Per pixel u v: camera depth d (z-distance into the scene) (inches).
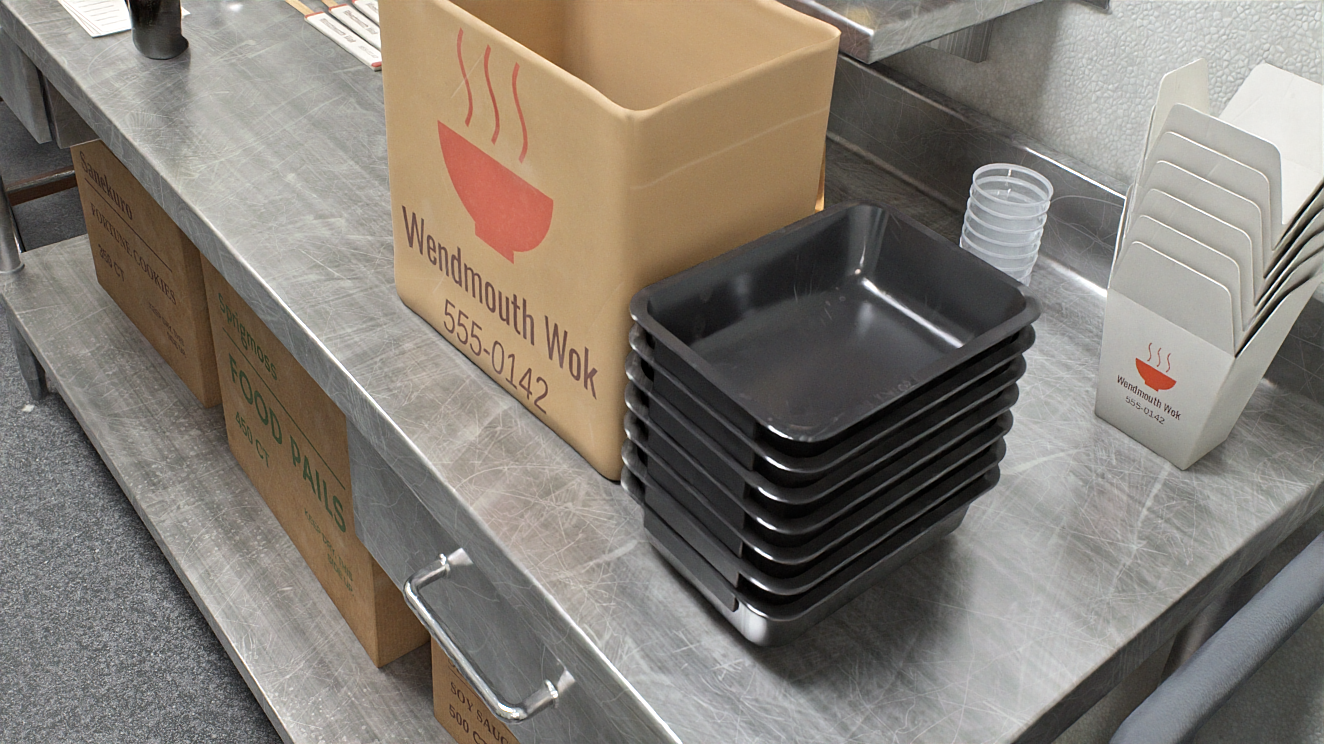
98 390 75.56
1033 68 44.05
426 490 34.64
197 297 71.08
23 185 100.63
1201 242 32.60
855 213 32.82
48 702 70.18
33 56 54.38
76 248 87.09
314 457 59.40
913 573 32.04
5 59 62.47
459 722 56.70
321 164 46.49
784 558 27.03
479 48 32.11
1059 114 43.77
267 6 57.25
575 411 34.16
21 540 79.36
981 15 39.48
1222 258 32.07
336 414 55.05
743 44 35.25
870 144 49.16
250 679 60.25
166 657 72.94
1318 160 33.23
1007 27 44.39
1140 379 35.75
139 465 70.75
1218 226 31.95
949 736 28.23
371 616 59.06
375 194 45.07
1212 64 39.11
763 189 32.90
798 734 27.99
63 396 76.36
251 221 43.13
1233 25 38.27
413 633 61.05
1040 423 37.13
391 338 38.45
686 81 37.50
